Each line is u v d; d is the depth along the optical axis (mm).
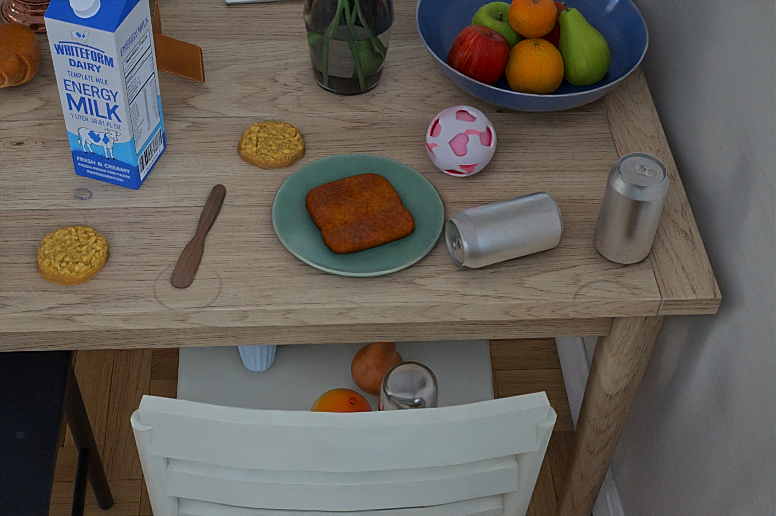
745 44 1287
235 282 1279
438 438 1055
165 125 1453
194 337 1360
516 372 2157
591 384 1509
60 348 1358
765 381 1252
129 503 1934
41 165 1394
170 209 1352
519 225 1274
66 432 2025
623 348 1404
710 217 1409
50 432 1484
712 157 1398
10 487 1426
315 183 1376
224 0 1641
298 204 1351
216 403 1526
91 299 1253
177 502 1207
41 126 1442
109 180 1373
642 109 1513
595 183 1413
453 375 1574
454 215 1364
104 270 1283
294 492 1138
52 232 1299
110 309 1245
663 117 1580
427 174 1411
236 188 1380
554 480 2000
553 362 2176
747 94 1285
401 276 1295
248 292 1269
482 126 1360
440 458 1080
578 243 1341
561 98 1397
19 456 1457
